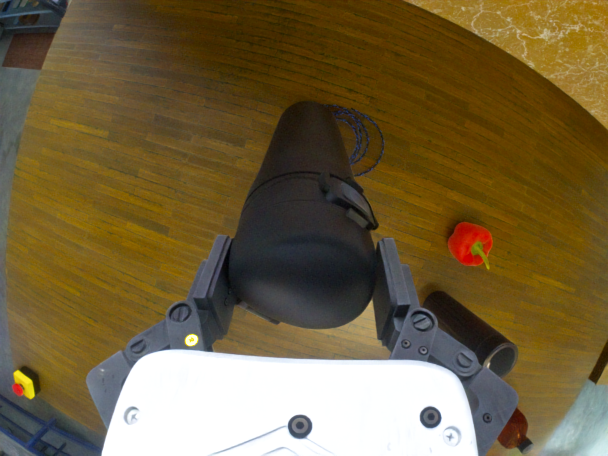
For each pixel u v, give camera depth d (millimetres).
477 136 511
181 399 64
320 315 121
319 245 104
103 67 498
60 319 567
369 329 558
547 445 1648
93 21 483
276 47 496
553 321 558
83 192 530
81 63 496
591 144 505
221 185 527
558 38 354
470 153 516
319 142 181
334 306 117
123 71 500
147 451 53
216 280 115
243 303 140
